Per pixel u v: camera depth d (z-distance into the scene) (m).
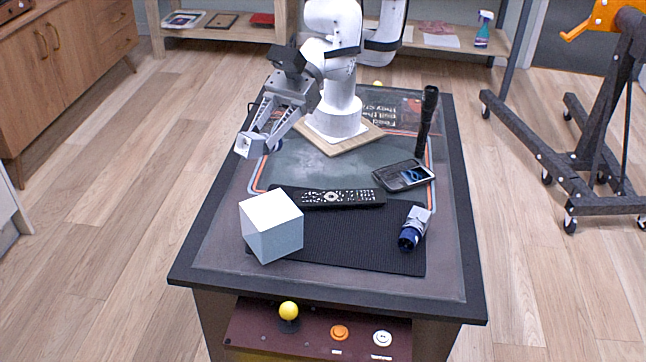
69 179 2.068
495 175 2.194
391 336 0.840
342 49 0.927
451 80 2.963
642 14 1.610
